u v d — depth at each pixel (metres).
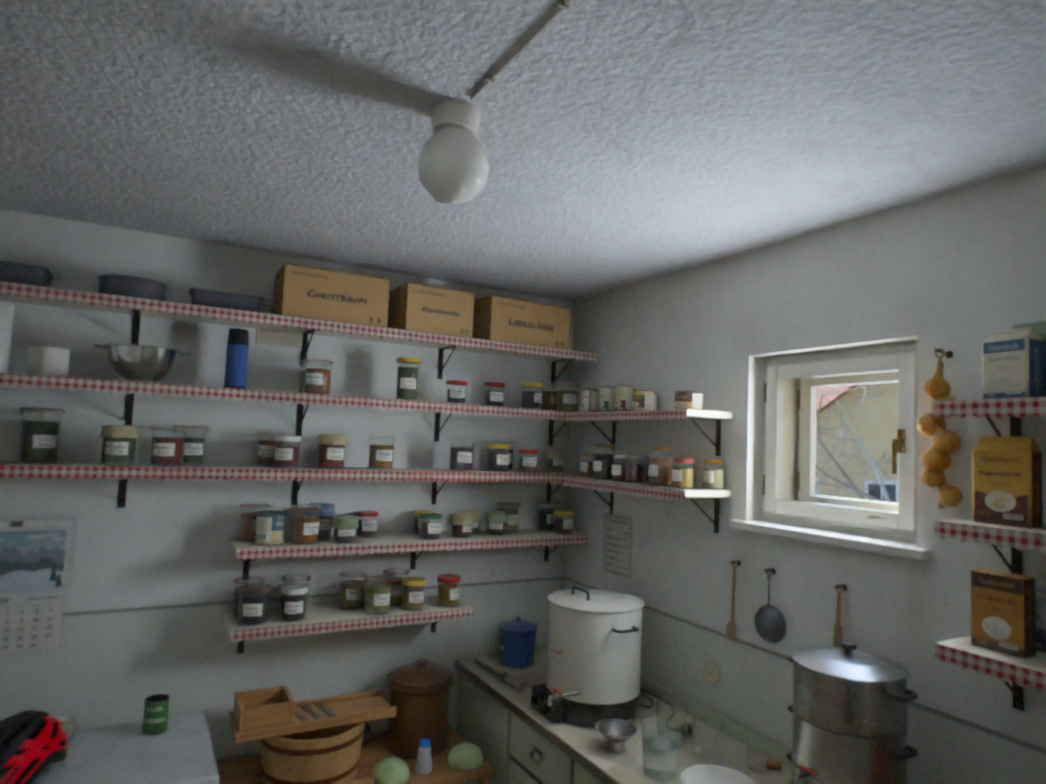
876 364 2.023
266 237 2.503
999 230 1.709
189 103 1.495
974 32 1.136
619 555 2.953
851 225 2.077
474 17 1.150
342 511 2.812
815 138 1.541
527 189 1.923
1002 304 1.691
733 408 2.444
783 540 2.215
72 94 1.476
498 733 2.689
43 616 2.299
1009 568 1.604
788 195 1.889
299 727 2.379
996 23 1.110
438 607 2.784
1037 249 1.632
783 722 2.165
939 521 1.573
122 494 2.394
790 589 2.178
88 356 2.398
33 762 1.895
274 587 2.670
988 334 1.715
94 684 2.366
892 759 1.584
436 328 2.783
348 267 2.866
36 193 2.124
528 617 3.219
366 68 1.323
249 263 2.674
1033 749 1.566
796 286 2.240
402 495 2.941
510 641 2.953
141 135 1.670
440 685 2.668
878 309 1.980
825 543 2.035
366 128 1.582
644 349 2.909
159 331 2.510
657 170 1.754
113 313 2.441
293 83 1.392
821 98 1.367
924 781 1.774
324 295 2.566
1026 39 1.149
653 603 2.746
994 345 1.550
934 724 1.762
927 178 1.736
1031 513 1.470
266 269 2.704
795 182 1.796
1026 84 1.286
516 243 2.451
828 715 1.619
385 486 2.906
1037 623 1.523
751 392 2.395
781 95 1.361
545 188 1.910
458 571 3.055
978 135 1.495
